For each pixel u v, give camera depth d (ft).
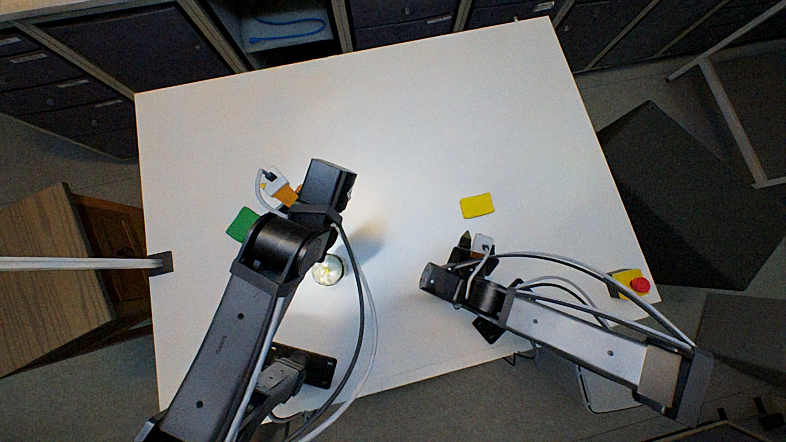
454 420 4.510
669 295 4.980
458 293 1.616
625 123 3.207
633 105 5.671
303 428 0.881
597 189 2.570
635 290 2.184
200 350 0.850
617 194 2.567
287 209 1.380
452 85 2.728
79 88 3.229
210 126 2.578
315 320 2.290
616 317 1.098
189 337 2.239
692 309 4.945
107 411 4.393
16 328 2.293
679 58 5.913
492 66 2.780
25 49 2.673
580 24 4.082
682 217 2.988
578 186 2.571
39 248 2.416
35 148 5.152
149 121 2.570
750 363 4.064
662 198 3.022
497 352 2.293
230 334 0.852
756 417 4.543
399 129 2.625
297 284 0.941
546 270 2.419
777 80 5.882
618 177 3.064
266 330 0.793
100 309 2.339
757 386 4.736
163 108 2.598
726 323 4.514
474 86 2.732
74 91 3.248
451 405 4.550
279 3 3.579
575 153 2.631
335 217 1.068
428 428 4.478
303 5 3.583
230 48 3.225
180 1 2.592
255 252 0.869
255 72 2.693
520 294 1.302
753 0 4.454
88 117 3.681
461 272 1.785
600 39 4.541
